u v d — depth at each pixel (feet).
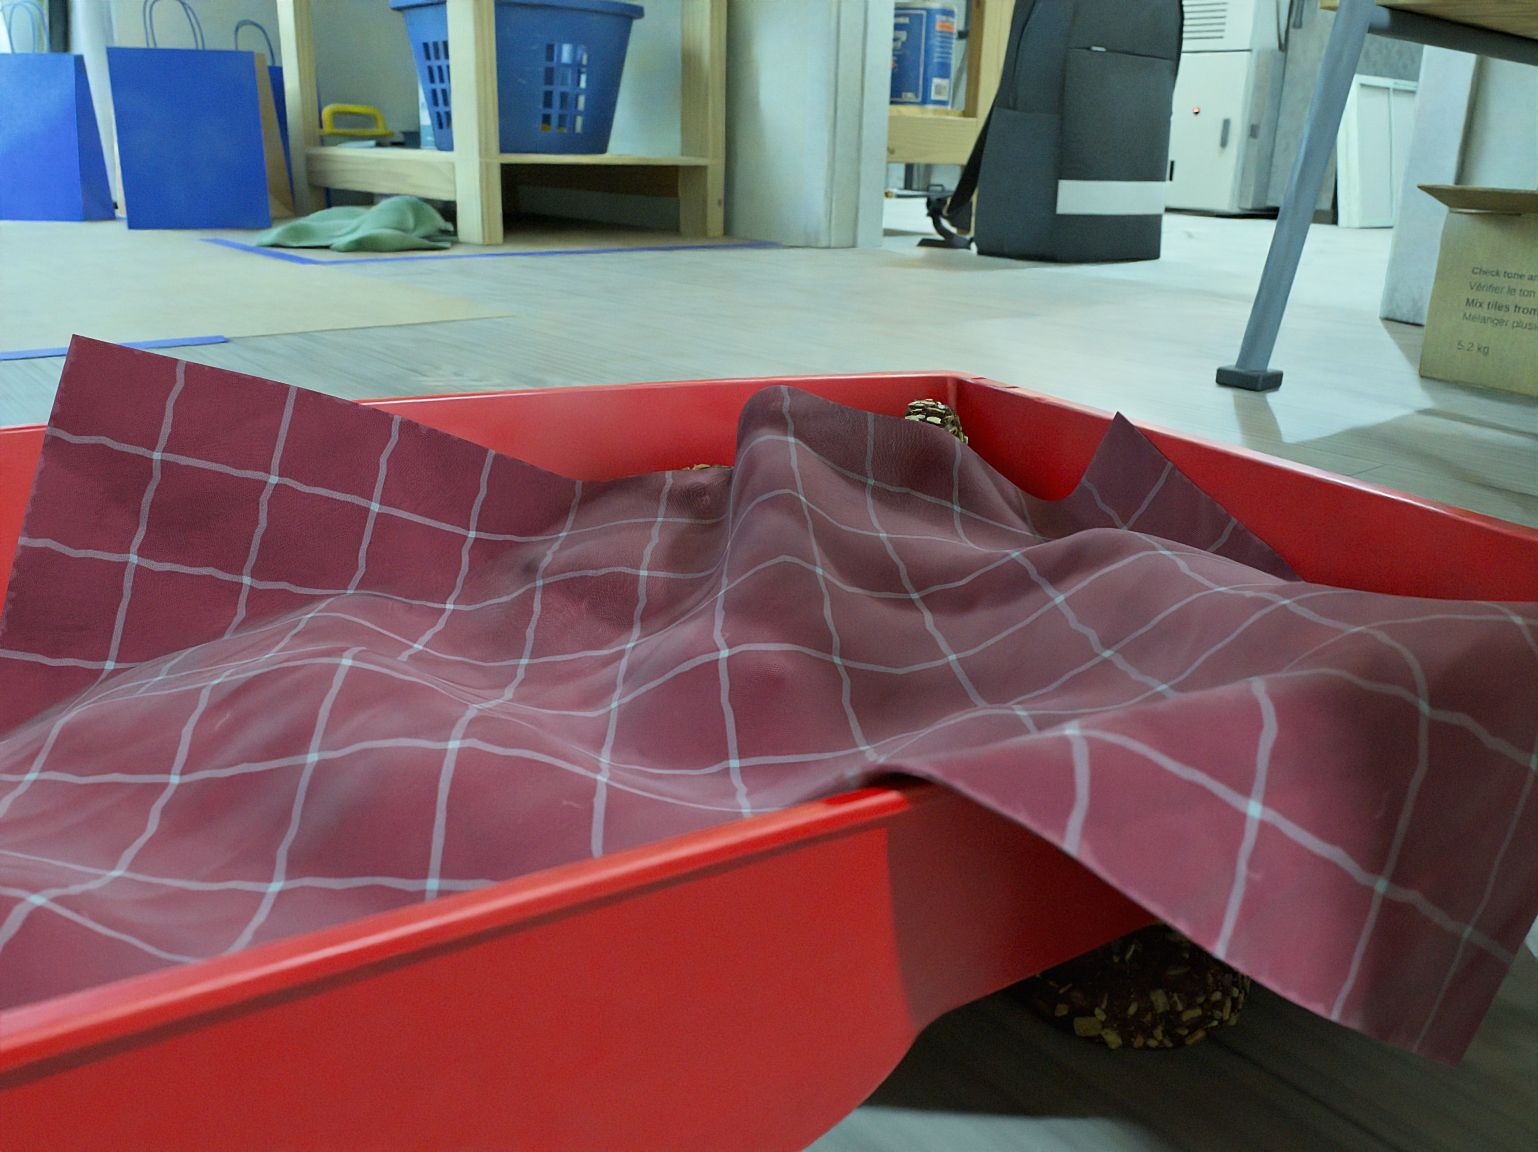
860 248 7.050
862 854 0.538
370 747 0.809
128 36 8.425
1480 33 3.159
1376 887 0.615
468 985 0.459
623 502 1.289
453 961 0.447
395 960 0.432
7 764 0.842
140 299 4.202
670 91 7.851
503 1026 0.485
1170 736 0.579
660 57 7.863
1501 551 0.987
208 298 4.261
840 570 1.097
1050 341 3.833
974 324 4.149
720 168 7.397
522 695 1.039
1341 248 8.467
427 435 1.254
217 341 3.395
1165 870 0.541
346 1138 0.478
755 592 1.022
